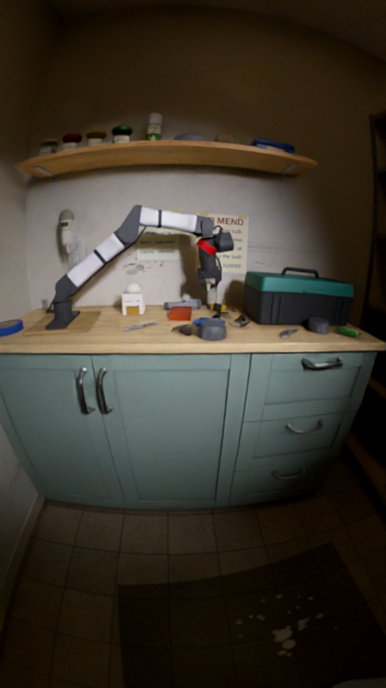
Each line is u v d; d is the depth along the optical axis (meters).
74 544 0.735
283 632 0.423
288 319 0.782
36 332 0.645
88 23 0.406
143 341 0.619
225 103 0.712
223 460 0.804
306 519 0.893
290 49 0.561
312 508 0.945
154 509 0.962
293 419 0.761
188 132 0.762
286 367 0.682
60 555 0.668
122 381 0.666
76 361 0.624
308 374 0.708
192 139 0.657
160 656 0.352
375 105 0.674
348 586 0.540
